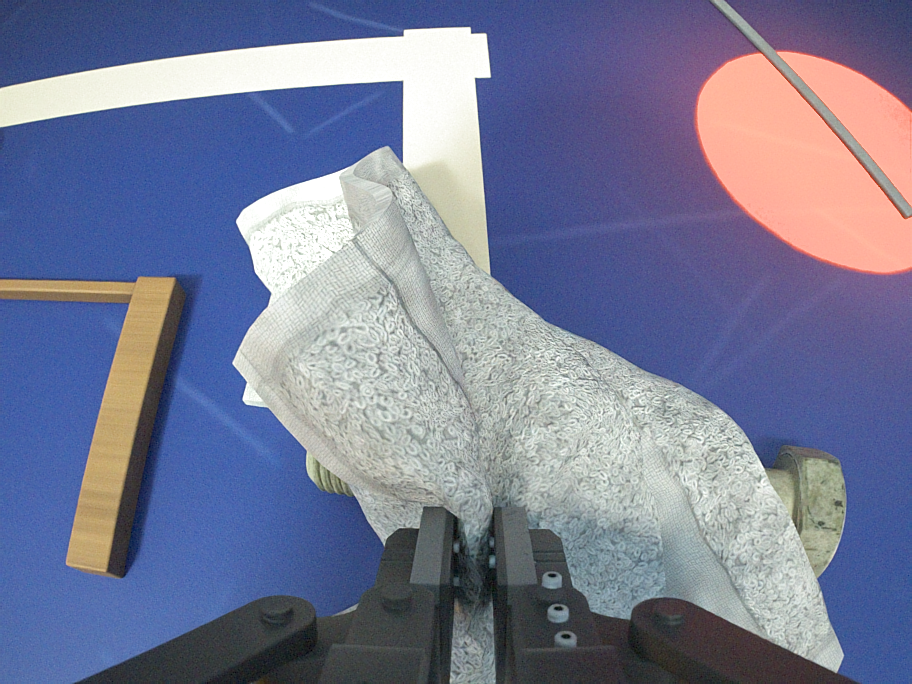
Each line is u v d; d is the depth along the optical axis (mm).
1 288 237
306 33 307
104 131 282
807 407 221
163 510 208
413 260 152
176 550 202
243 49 303
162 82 295
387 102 284
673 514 177
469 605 142
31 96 297
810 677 84
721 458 174
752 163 269
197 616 194
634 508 171
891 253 250
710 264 247
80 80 299
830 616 190
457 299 200
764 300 240
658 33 305
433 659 110
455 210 258
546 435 165
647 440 181
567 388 172
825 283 243
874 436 216
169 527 206
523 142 273
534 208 258
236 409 223
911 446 214
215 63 299
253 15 315
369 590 113
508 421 173
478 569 139
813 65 299
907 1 331
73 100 293
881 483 209
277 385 145
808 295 241
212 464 215
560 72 292
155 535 204
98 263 250
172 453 217
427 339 148
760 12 316
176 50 305
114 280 247
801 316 237
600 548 174
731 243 251
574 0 316
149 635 190
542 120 279
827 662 167
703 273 245
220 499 210
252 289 244
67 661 185
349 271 138
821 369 228
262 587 198
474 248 250
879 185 264
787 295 241
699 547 174
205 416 222
